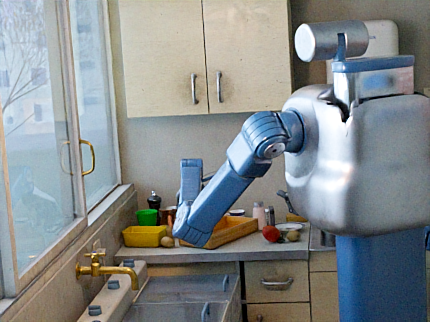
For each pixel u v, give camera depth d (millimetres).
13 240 2679
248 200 4178
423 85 4016
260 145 3005
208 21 3795
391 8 3977
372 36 3816
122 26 3834
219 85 3789
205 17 3793
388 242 2984
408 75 2967
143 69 3855
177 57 3832
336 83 2924
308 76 4060
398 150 2896
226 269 3740
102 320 3042
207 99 3848
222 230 3987
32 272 2829
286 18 3760
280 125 3026
